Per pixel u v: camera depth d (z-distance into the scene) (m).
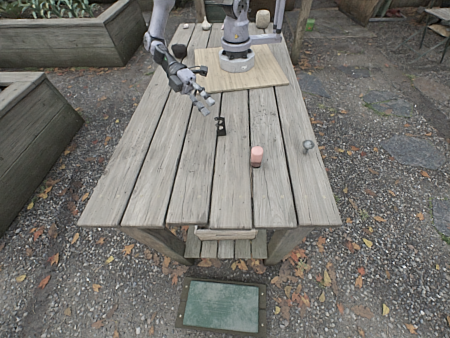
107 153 1.600
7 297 1.017
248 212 0.431
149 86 0.741
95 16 2.438
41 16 2.459
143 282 1.049
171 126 0.604
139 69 2.424
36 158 1.404
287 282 1.037
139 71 2.390
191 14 3.600
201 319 0.894
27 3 2.309
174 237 0.779
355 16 3.219
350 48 2.659
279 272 1.061
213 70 0.783
